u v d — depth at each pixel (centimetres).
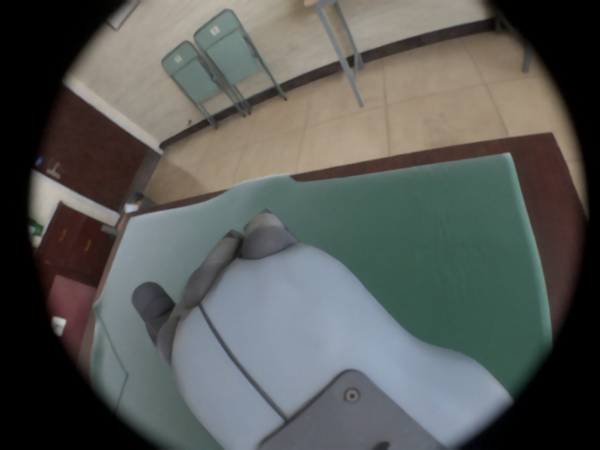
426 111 124.6
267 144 183.4
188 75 192.1
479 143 27.1
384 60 163.7
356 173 34.5
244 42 161.8
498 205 23.0
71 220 170.9
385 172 32.0
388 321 5.7
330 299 5.6
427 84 133.1
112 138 244.2
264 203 40.5
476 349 18.5
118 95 225.6
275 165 166.3
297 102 191.3
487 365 17.4
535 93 95.4
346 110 157.0
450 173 27.2
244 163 187.0
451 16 127.2
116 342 45.7
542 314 16.8
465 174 26.2
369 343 5.1
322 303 5.5
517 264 19.8
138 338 42.1
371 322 5.5
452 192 26.2
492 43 122.2
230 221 43.3
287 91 208.6
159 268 48.6
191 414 28.8
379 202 30.4
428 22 135.1
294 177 40.4
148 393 34.4
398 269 25.6
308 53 172.9
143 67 192.5
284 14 146.3
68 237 167.4
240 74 184.7
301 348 5.1
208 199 50.7
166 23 153.6
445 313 21.3
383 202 30.1
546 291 17.4
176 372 5.9
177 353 6.0
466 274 21.9
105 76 200.7
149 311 9.7
